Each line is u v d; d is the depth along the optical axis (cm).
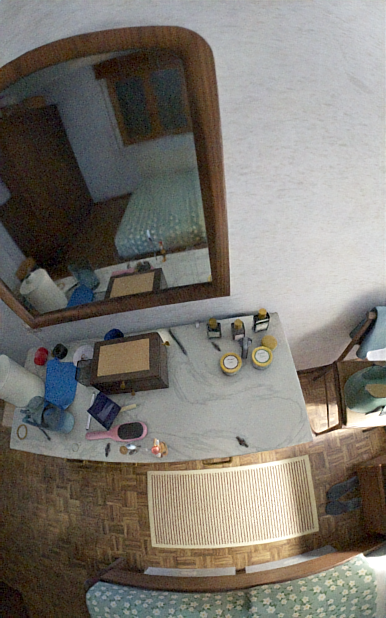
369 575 39.5
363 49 12.9
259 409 66.9
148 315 83.5
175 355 80.7
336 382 111.1
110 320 83.4
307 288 78.6
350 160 38.2
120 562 86.7
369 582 36.3
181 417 68.2
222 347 80.4
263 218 53.6
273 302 84.1
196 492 121.2
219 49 19.3
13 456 135.8
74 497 119.9
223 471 127.5
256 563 89.2
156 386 71.1
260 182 45.1
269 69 22.6
